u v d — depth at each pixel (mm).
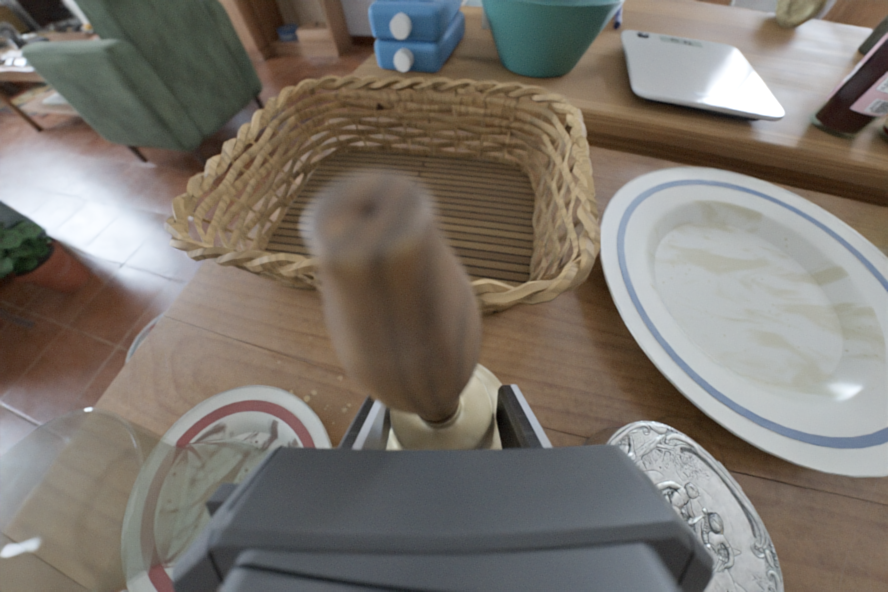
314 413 154
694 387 150
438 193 252
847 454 130
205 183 182
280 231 235
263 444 156
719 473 123
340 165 276
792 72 364
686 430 160
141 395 175
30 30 2311
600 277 214
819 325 185
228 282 219
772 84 342
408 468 64
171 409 171
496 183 257
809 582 121
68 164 1627
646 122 293
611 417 165
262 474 60
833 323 185
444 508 55
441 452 70
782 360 173
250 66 1531
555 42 287
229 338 195
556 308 202
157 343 194
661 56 336
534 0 349
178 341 194
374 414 106
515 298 129
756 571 104
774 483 143
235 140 203
